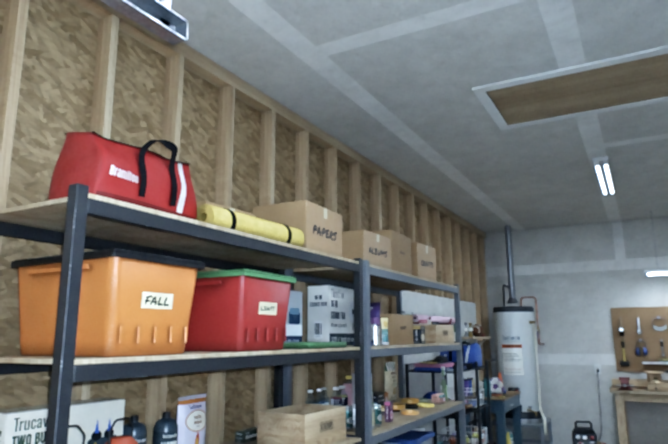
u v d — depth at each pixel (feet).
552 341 24.656
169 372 5.794
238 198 10.697
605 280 24.053
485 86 10.970
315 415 8.652
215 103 10.372
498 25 8.882
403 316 12.529
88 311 5.550
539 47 9.568
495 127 13.241
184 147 9.525
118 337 5.448
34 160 7.088
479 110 12.234
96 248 7.227
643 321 23.037
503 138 13.984
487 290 26.407
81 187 5.084
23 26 6.820
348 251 10.898
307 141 12.654
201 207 7.185
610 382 23.308
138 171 6.226
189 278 6.289
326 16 8.604
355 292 9.947
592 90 11.174
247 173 11.029
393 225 17.064
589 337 23.975
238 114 10.961
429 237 20.404
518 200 20.431
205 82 10.179
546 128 13.323
